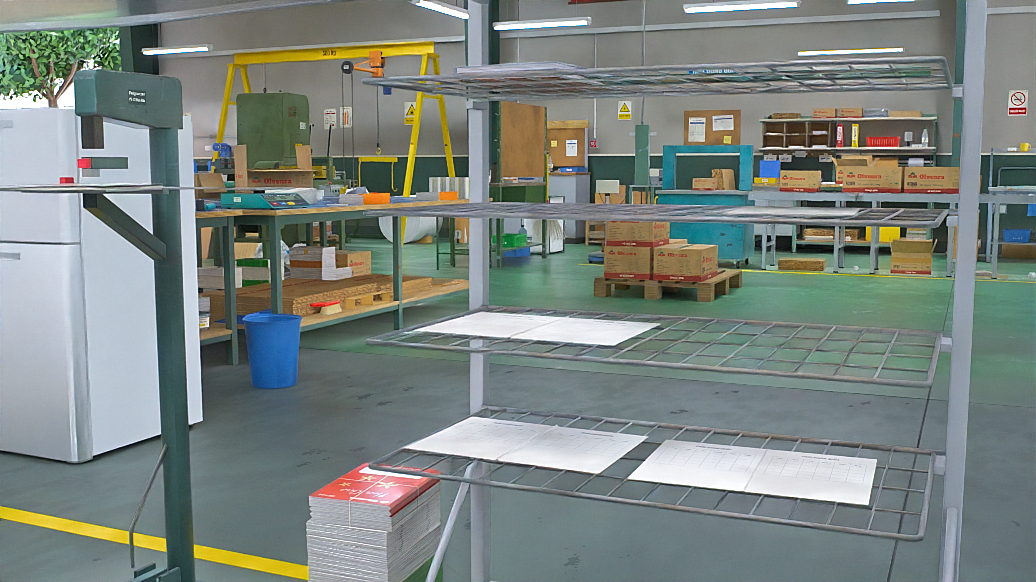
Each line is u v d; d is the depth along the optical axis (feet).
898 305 24.070
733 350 18.070
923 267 31.166
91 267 10.979
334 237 42.250
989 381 15.363
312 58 46.143
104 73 6.577
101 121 6.626
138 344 11.663
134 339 11.603
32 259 10.867
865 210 5.198
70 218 10.684
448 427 6.045
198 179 22.986
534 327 5.574
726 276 26.154
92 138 6.586
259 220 16.693
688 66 4.375
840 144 39.586
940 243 39.447
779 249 41.097
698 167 42.951
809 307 23.724
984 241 38.806
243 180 22.947
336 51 45.598
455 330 5.465
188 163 12.273
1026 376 15.726
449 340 19.137
